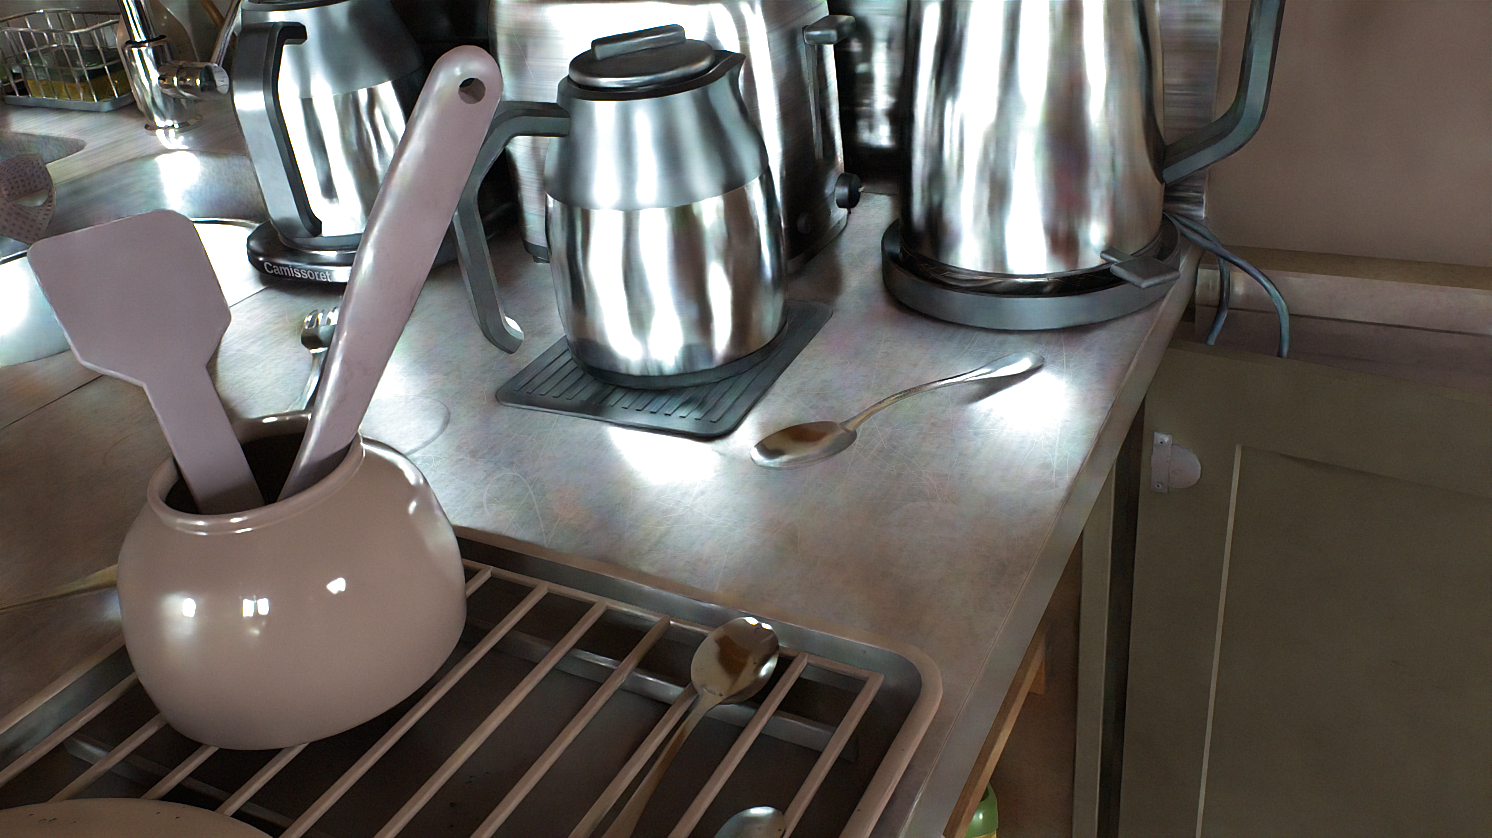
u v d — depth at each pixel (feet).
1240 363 2.690
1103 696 3.348
